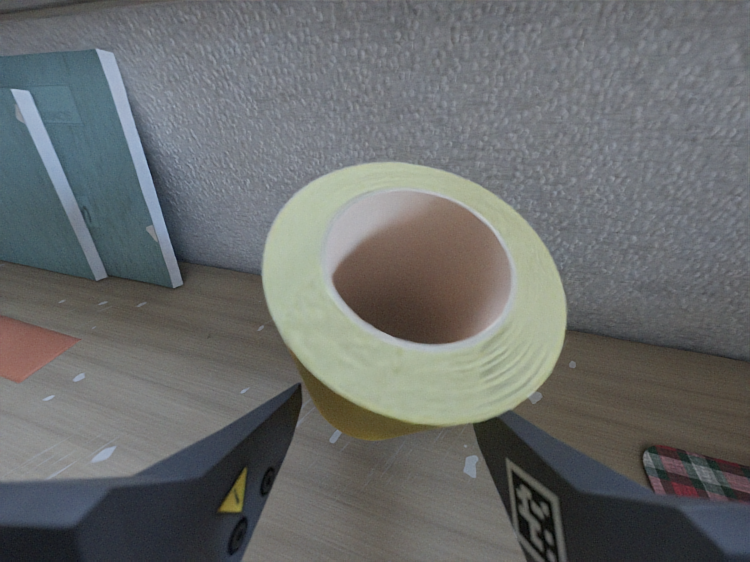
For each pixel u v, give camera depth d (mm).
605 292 241
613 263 224
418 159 218
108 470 181
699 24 140
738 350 238
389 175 87
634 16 144
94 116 256
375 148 223
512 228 81
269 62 207
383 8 170
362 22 177
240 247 343
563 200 206
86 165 284
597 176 191
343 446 188
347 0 173
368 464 179
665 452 177
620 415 198
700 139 165
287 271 64
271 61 206
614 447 182
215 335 270
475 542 149
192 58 221
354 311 148
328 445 189
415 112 199
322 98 212
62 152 287
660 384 215
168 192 321
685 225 194
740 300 213
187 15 204
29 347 266
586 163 188
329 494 167
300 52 197
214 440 77
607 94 165
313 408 209
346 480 173
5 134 282
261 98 225
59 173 295
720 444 181
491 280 82
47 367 247
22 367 248
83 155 280
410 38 175
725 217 184
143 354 255
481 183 216
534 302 68
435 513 159
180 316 292
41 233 335
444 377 56
